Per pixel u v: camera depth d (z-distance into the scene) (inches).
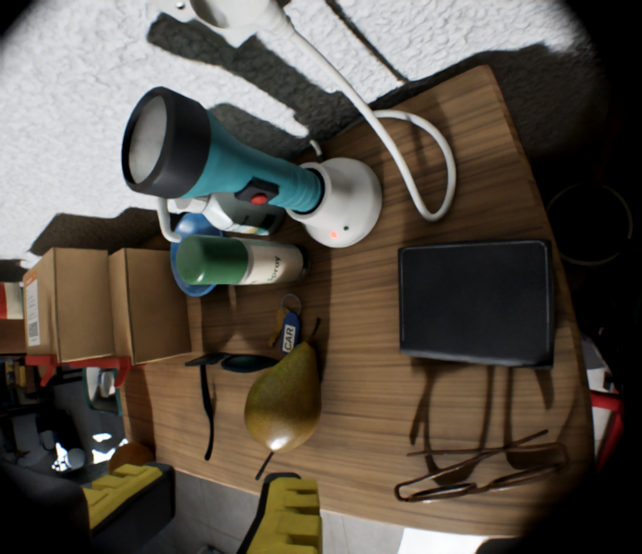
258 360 14.61
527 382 8.80
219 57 8.83
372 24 8.50
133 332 16.17
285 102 11.38
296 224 14.28
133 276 16.89
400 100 12.41
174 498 4.37
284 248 12.61
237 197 8.46
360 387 12.08
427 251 10.13
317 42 8.91
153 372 21.20
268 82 10.21
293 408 10.97
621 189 21.58
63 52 7.32
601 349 22.24
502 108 9.51
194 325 18.52
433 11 8.23
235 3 4.92
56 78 8.10
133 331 16.18
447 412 10.14
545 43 9.70
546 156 20.82
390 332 11.48
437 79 11.36
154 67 8.67
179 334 18.21
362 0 7.65
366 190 11.34
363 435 11.90
